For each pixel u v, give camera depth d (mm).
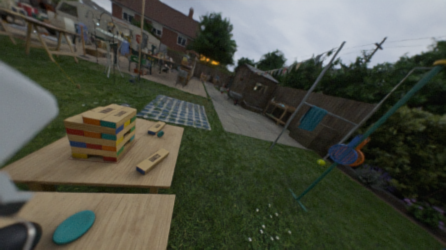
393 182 2294
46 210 244
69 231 225
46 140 916
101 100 1741
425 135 2208
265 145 2413
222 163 1418
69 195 277
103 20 7899
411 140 2298
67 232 223
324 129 3008
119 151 561
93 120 452
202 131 1987
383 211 1715
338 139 3214
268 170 1630
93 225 248
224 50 15085
